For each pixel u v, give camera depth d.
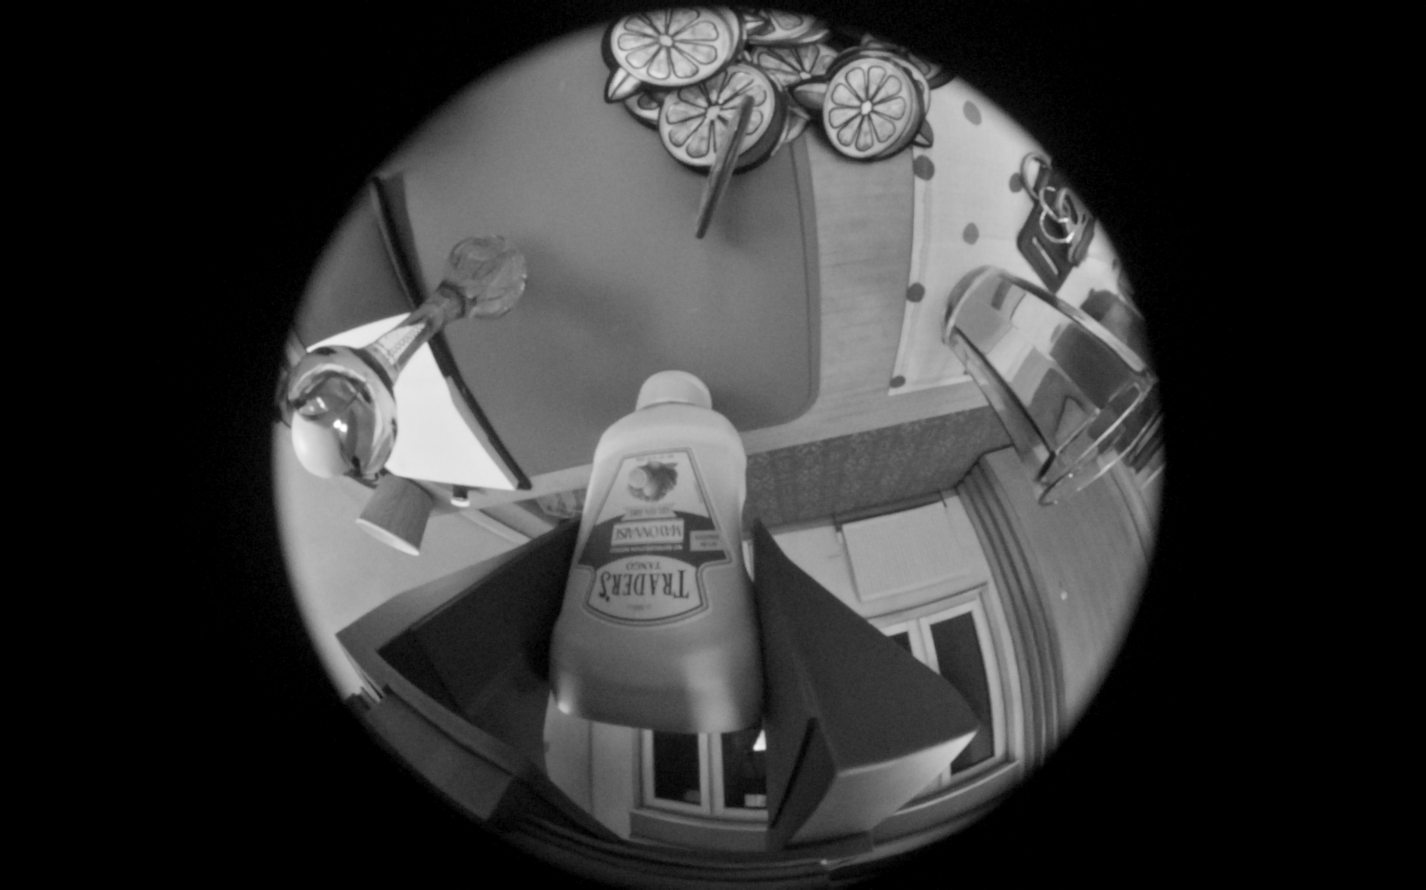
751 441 0.189
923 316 0.112
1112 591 0.568
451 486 0.224
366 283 0.057
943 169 0.056
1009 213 0.060
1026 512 1.164
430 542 1.002
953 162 0.052
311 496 0.405
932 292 0.101
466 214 0.063
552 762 1.096
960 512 1.793
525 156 0.053
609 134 0.054
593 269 0.094
